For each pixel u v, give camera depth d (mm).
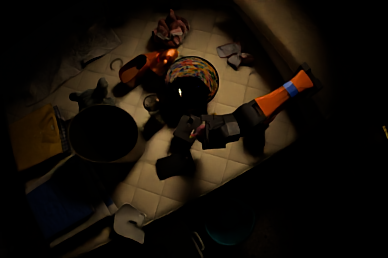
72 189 914
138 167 1060
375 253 1366
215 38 1163
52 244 904
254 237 1483
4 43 1778
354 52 835
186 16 1204
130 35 1205
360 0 894
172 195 1024
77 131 854
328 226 1451
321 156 1266
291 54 880
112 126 998
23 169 994
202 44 1161
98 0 1280
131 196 1035
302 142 1586
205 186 1023
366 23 935
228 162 1035
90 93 916
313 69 843
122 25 1224
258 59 1123
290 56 886
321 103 850
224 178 1027
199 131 890
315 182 1522
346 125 1265
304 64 660
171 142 1072
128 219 1002
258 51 1132
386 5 776
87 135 914
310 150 1369
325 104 844
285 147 1038
